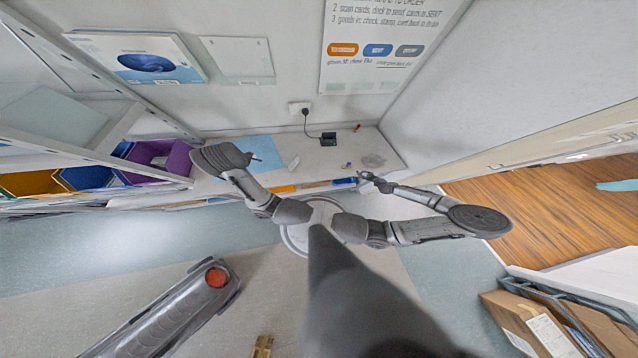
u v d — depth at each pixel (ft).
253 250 3.790
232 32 1.177
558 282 3.079
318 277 0.239
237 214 4.317
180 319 2.055
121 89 1.376
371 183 3.749
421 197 1.176
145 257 3.559
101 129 1.236
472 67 1.333
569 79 0.901
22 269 3.287
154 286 3.255
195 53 1.275
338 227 1.077
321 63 1.516
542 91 1.003
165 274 3.391
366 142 2.628
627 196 5.660
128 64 1.213
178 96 1.648
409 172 2.375
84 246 3.616
